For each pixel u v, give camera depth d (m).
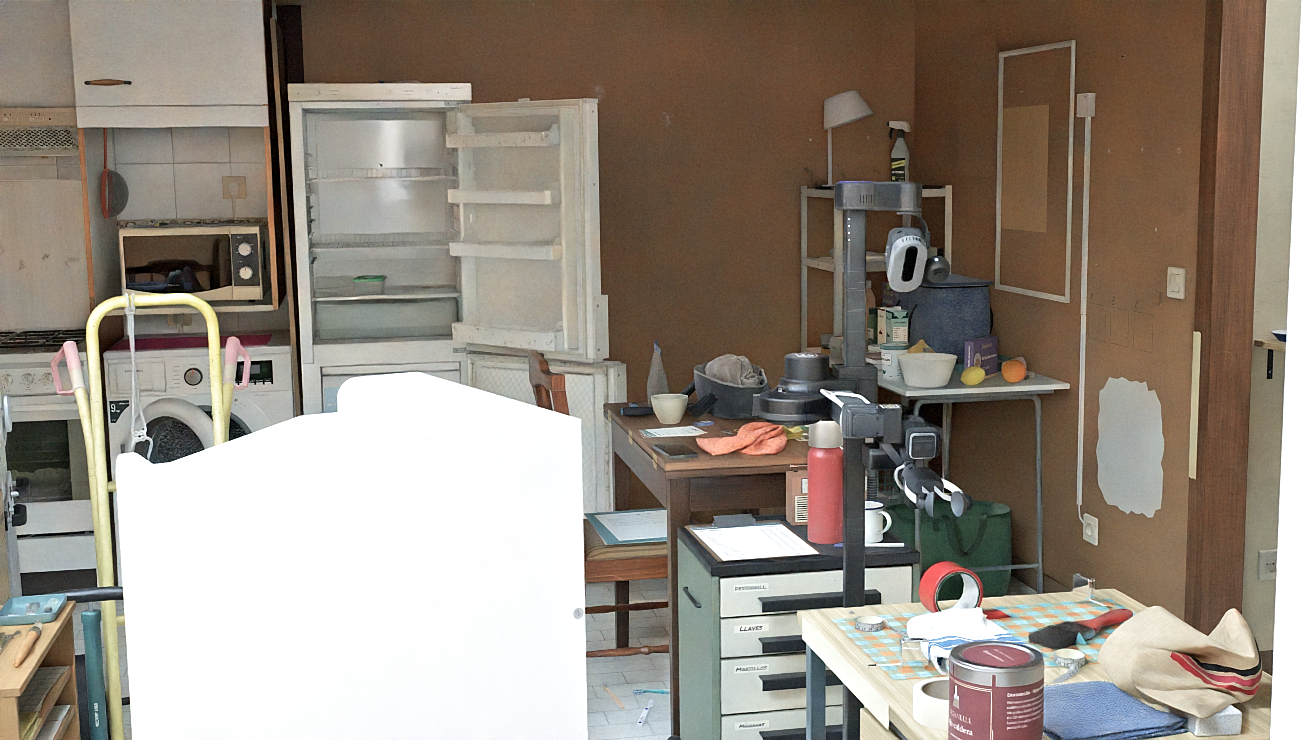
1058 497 4.985
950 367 4.765
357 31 5.663
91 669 3.267
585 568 3.964
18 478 3.586
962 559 5.003
